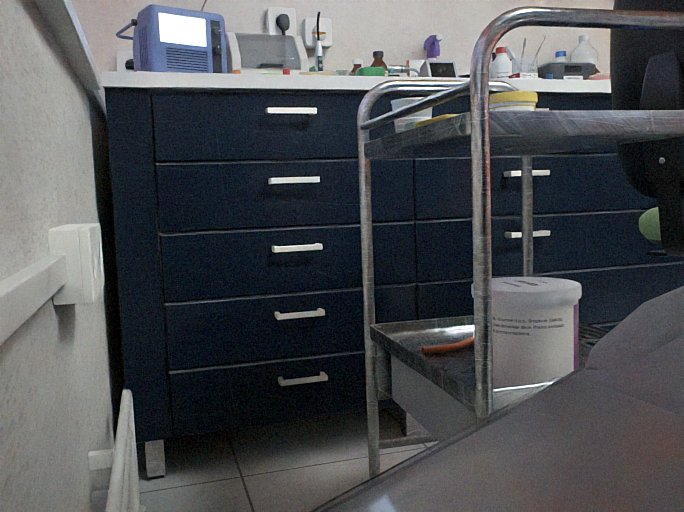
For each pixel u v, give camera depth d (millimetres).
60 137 844
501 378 784
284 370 1454
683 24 727
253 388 1437
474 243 690
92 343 1084
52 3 715
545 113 712
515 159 1581
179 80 1325
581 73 1854
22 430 503
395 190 1497
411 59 1912
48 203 707
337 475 1421
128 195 1329
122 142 1318
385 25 2058
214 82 1345
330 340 1481
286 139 1415
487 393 701
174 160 1351
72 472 756
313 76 1404
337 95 1440
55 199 762
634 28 718
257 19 1941
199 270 1381
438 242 1539
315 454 1541
